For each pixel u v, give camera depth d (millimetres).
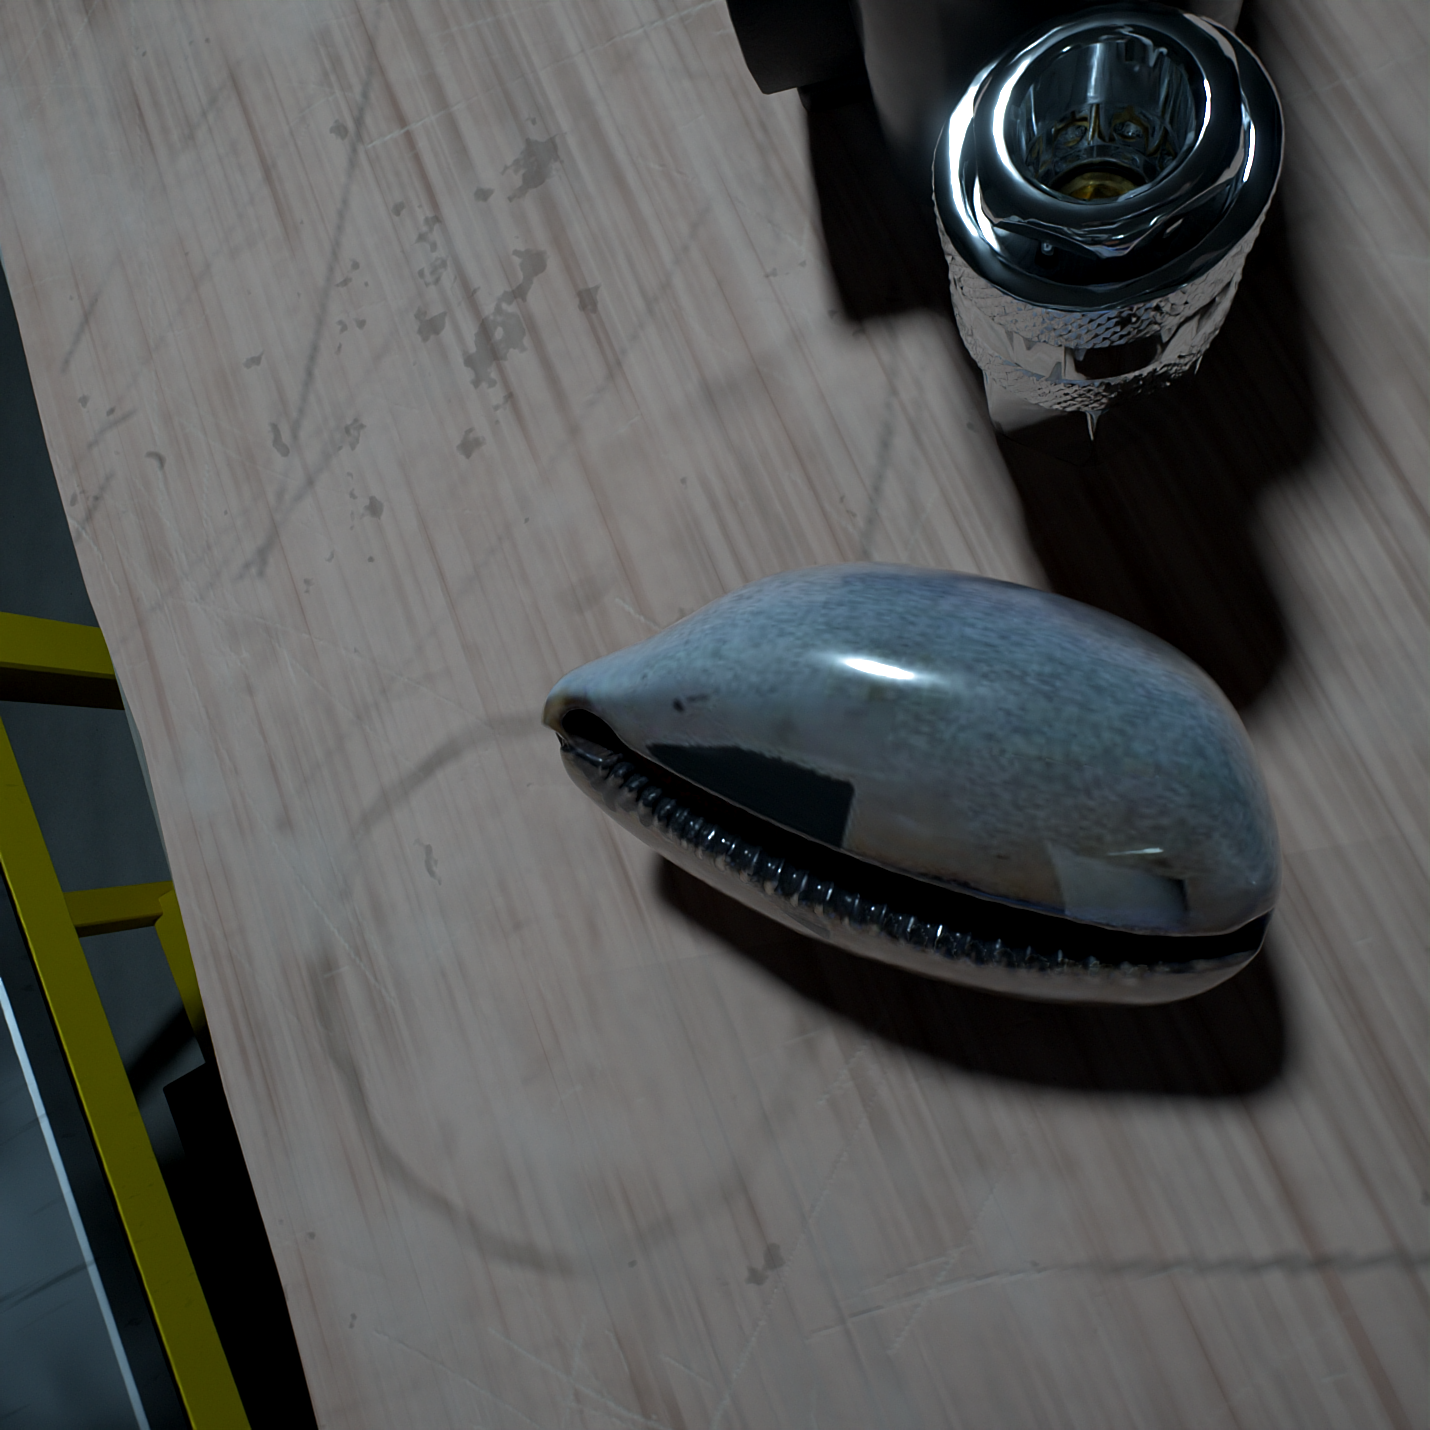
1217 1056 135
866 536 156
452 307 182
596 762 131
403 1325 164
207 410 195
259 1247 728
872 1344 144
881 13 114
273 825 181
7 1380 356
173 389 198
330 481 185
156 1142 1134
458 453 178
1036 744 105
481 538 175
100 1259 354
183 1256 382
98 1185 367
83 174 211
